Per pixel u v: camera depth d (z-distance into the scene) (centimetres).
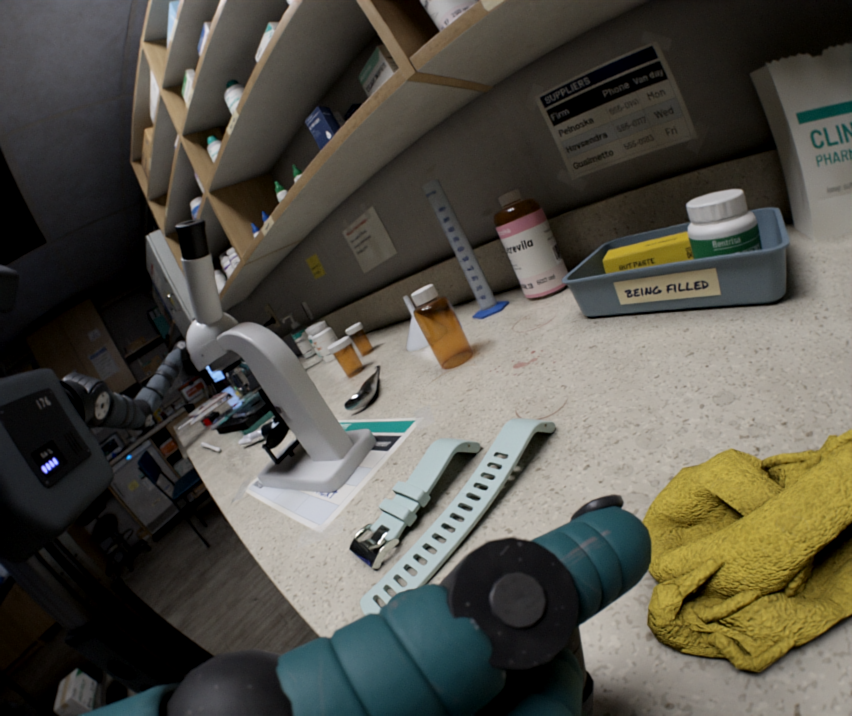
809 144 17.9
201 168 75.2
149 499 254.4
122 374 270.7
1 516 20.0
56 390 35.3
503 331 44.9
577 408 23.0
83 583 33.3
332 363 83.6
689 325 23.9
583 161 45.3
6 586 61.0
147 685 32.5
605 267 37.8
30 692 86.1
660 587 8.7
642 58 31.0
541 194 52.7
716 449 13.5
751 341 17.9
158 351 323.5
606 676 8.0
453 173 59.9
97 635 29.4
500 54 34.3
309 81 54.8
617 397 21.6
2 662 99.6
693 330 23.0
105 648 29.7
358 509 24.5
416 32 33.5
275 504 30.9
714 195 22.5
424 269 76.0
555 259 46.8
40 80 56.3
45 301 199.3
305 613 16.7
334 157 48.2
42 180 101.2
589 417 21.4
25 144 74.7
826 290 16.2
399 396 41.8
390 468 27.9
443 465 22.1
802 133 17.9
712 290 22.8
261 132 64.6
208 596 154.5
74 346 236.5
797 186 22.9
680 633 7.5
